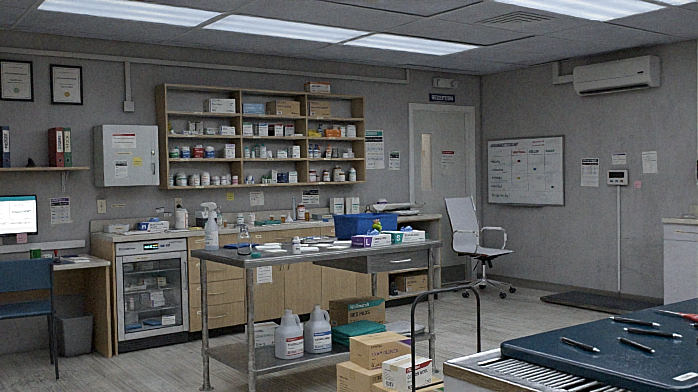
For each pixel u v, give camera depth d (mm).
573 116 7326
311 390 4315
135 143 5633
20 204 5291
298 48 6392
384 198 7538
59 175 5552
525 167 7857
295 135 6601
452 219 7613
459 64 7593
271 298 6030
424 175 8005
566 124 7402
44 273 4568
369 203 7417
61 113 5553
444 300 7228
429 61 7365
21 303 4862
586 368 1480
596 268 7164
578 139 7286
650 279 6677
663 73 6494
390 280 7582
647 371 1428
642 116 6684
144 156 5680
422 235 4633
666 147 6497
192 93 6201
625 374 1410
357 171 7195
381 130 7496
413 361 3029
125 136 5584
